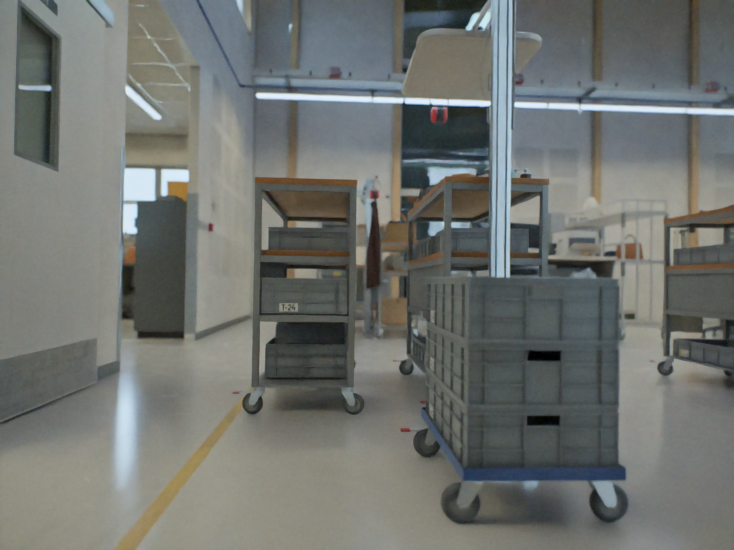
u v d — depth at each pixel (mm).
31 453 1766
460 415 1307
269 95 6786
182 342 4969
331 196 2642
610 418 1283
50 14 2412
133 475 1581
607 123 8744
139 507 1360
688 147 8820
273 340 2713
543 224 2247
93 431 2031
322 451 1832
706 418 2374
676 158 8804
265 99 8416
